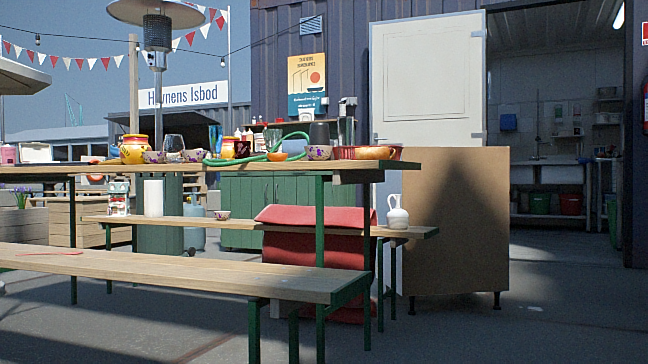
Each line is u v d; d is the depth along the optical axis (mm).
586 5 4980
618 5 4924
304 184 4128
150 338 2132
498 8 3982
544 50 6515
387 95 4263
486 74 4035
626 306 2593
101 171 1936
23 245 1776
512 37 6057
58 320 2408
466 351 1951
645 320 2345
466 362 1838
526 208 6685
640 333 2156
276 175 4244
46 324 2344
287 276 1203
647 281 3185
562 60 6464
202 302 2731
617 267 3651
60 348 2015
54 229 4644
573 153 6428
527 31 5847
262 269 1295
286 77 4843
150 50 4004
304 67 4752
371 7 4470
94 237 4595
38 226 4242
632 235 3612
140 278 1258
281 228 2394
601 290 2949
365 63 4486
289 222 2354
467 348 1985
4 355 1941
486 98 4037
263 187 4303
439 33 4099
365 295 1961
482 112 3995
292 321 1320
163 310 2574
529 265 3765
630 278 3278
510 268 3651
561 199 5986
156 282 1236
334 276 1200
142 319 2415
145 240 3922
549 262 3870
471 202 2499
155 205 2922
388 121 4268
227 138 2055
